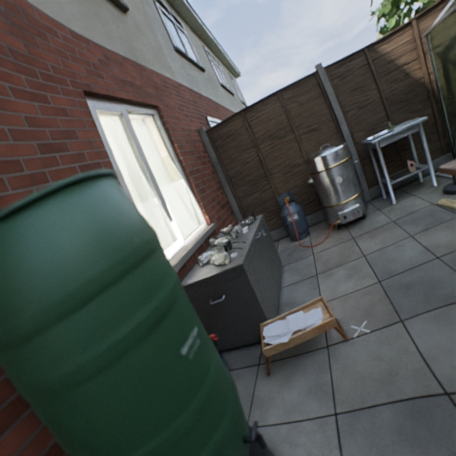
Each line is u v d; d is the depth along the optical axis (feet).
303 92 10.057
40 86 3.931
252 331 5.782
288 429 3.434
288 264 9.178
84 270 1.534
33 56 3.974
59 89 4.339
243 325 5.791
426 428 2.553
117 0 7.590
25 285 1.373
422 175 9.646
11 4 3.946
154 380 1.714
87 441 1.551
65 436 1.573
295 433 3.315
